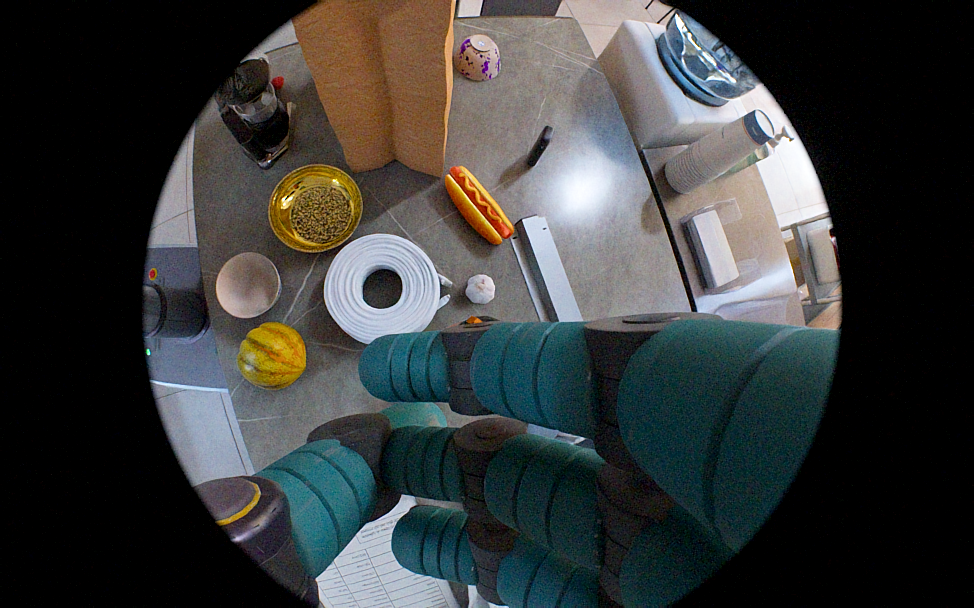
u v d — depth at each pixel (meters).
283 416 0.448
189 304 0.871
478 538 0.099
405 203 0.522
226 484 0.062
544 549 0.089
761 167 2.032
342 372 0.474
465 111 0.563
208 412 1.155
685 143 0.740
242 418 0.433
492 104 0.577
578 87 0.627
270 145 0.477
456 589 0.473
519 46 0.607
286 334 0.403
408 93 0.345
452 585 0.472
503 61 0.594
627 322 0.062
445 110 0.374
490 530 0.102
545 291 0.541
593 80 0.638
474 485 0.093
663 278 0.620
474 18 0.599
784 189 2.080
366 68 0.307
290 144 0.484
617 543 0.058
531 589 0.080
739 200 0.714
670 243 0.667
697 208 0.676
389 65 0.312
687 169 0.607
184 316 0.839
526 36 0.614
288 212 0.476
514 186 0.569
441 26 0.256
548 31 0.629
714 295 0.660
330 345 0.474
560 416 0.066
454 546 0.101
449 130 0.553
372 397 0.480
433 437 0.105
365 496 0.090
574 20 0.651
